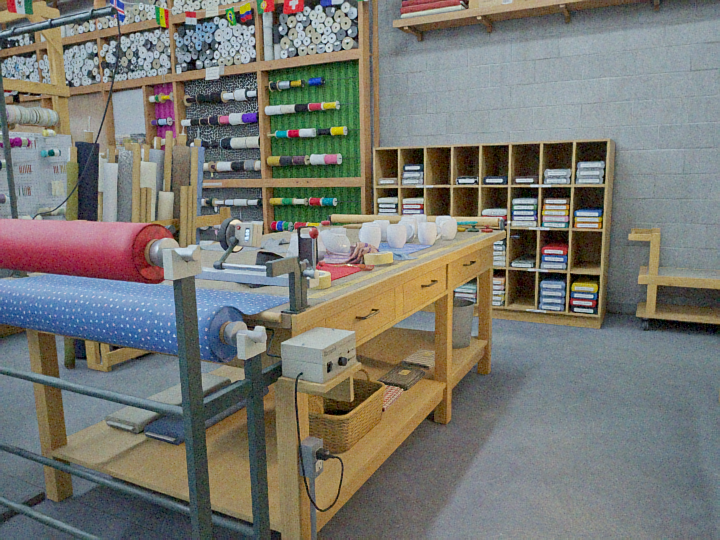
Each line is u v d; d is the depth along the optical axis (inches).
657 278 171.29
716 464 95.55
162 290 71.71
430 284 95.35
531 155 202.34
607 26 185.29
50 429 85.75
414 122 221.00
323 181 221.33
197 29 238.64
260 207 243.64
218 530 80.26
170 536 79.04
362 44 204.86
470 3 191.23
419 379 112.62
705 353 153.52
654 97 182.40
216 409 49.00
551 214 179.57
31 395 131.85
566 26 190.91
